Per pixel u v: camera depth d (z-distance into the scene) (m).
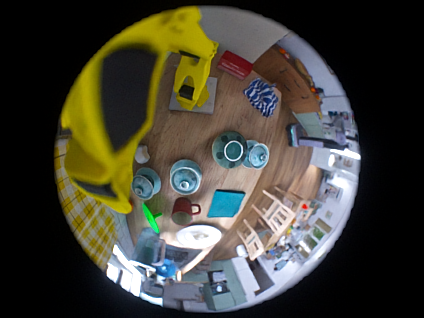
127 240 0.330
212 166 0.376
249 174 0.412
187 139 0.341
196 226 0.409
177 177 0.280
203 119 0.335
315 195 2.724
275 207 1.218
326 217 1.494
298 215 1.013
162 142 0.328
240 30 0.109
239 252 1.761
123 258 0.196
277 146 1.465
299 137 1.248
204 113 0.331
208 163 0.371
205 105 0.308
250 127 0.368
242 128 0.364
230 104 0.337
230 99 0.332
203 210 0.414
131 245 0.373
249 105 0.348
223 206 0.415
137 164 0.327
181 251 0.486
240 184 0.415
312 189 2.343
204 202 0.405
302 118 1.234
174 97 0.285
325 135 1.011
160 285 0.456
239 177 0.406
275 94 0.353
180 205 0.322
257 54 0.219
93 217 0.077
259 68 0.771
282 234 1.069
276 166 1.550
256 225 1.859
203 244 0.462
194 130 0.338
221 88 0.317
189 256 0.518
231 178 0.400
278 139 1.441
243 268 1.663
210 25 0.111
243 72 0.262
